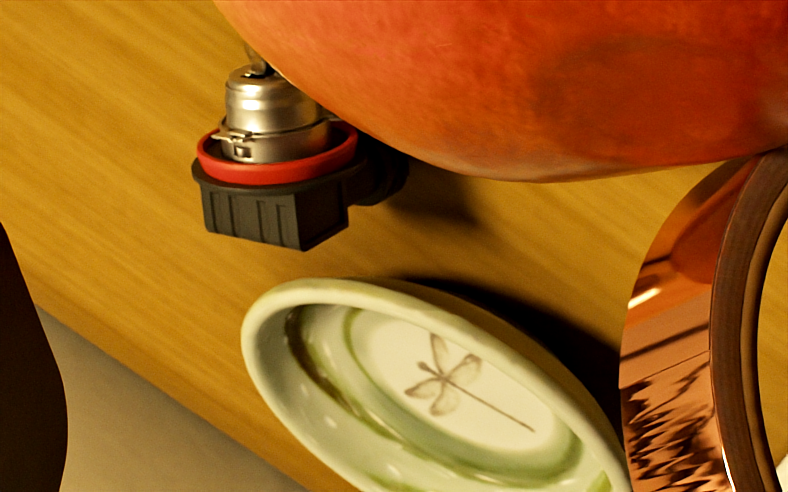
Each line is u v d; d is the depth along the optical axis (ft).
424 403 1.159
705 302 0.582
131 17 1.001
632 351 0.622
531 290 1.019
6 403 0.303
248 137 0.870
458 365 1.086
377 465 1.212
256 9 0.613
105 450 1.454
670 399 0.591
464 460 1.188
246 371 1.342
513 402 1.089
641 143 0.594
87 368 1.480
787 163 0.622
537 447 1.124
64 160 1.204
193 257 1.223
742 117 0.561
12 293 0.312
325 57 0.605
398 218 1.031
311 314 1.105
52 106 1.146
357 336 1.124
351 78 0.608
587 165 0.614
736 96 0.545
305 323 1.118
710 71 0.532
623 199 0.896
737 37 0.506
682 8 0.499
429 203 0.999
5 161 1.258
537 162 0.617
